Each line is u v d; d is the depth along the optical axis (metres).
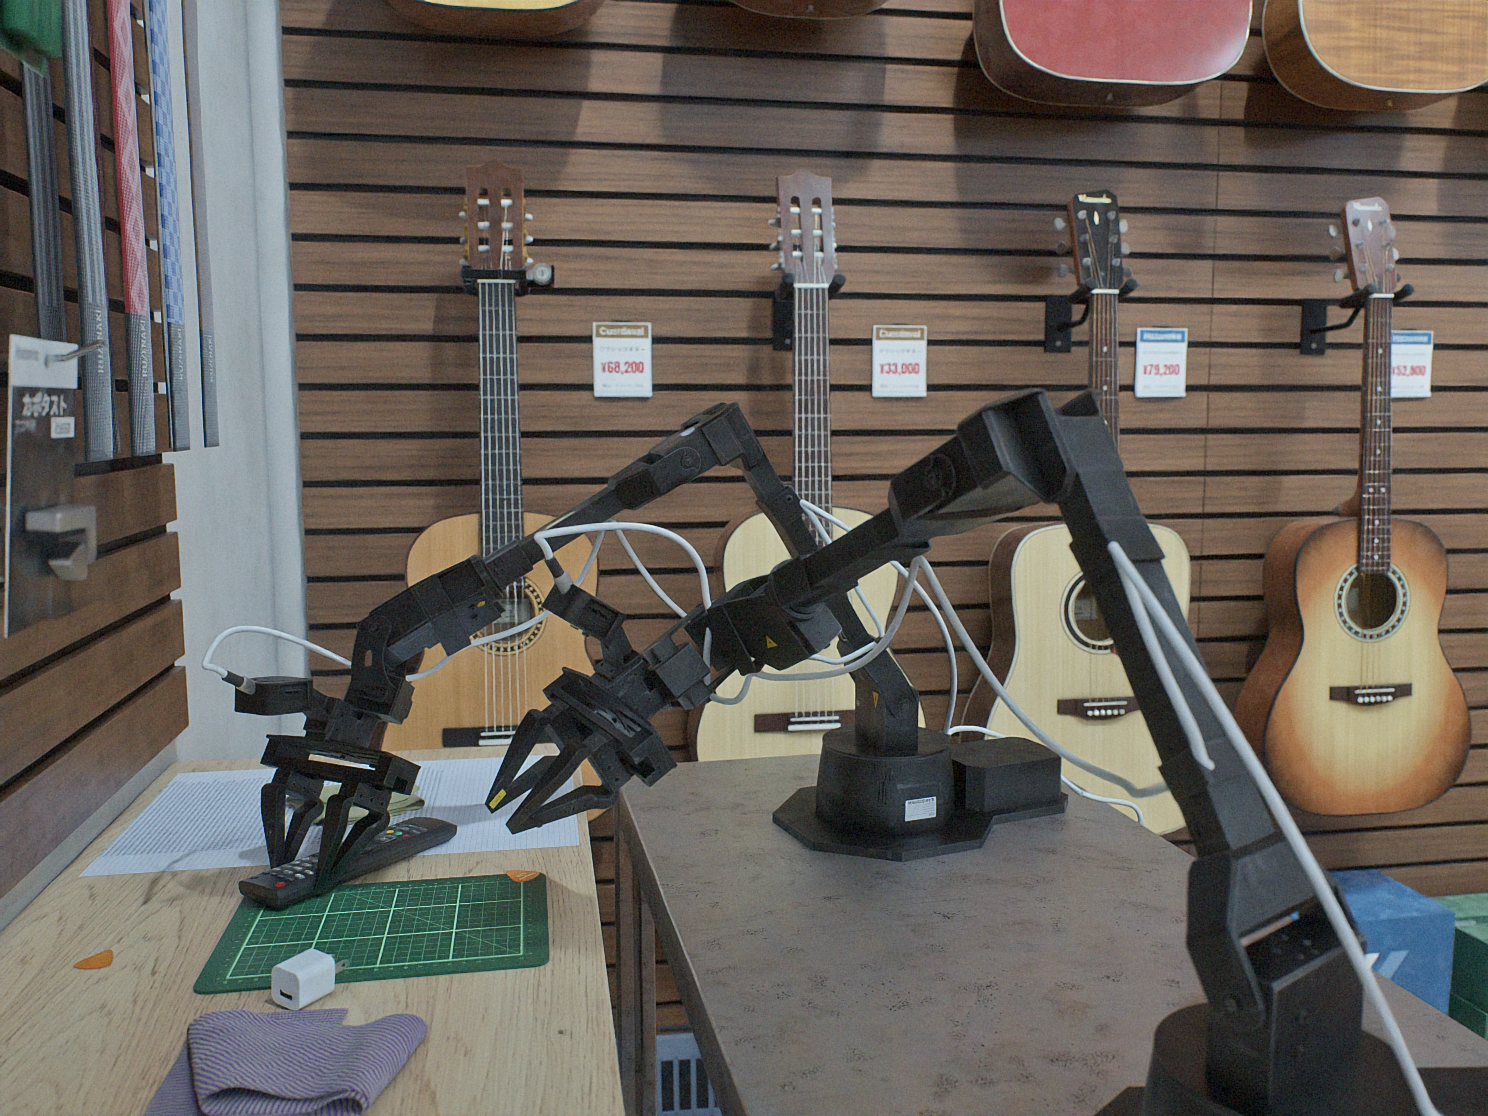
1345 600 2.011
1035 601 1.913
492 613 1.093
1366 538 2.004
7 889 0.894
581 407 1.951
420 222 1.877
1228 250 2.112
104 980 0.844
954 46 1.988
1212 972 0.573
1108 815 1.209
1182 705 0.600
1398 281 2.018
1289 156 2.111
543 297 1.921
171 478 1.319
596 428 1.959
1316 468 2.190
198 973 0.855
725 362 1.983
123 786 1.208
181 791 1.259
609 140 1.911
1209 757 0.603
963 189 2.018
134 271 0.947
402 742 1.764
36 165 0.857
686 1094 2.109
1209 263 2.109
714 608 0.903
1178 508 2.152
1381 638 2.027
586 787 0.872
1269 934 0.610
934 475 0.687
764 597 0.864
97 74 1.119
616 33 1.894
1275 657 2.053
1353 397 2.186
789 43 1.942
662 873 1.060
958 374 2.054
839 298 2.016
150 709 1.231
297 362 1.869
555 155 1.900
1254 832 0.609
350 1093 0.676
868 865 1.078
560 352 1.936
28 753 0.936
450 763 1.356
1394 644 2.032
